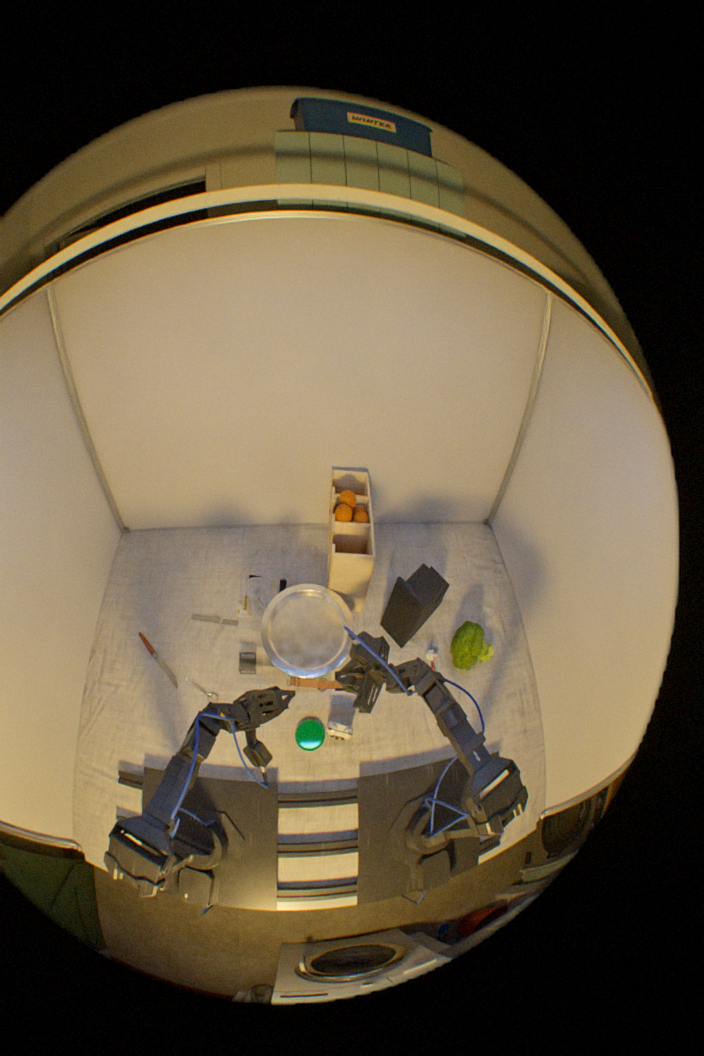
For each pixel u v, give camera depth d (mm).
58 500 877
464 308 707
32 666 689
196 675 999
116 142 416
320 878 615
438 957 268
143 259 632
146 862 306
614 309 451
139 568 1241
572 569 717
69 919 442
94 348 803
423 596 880
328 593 1021
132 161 595
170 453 1104
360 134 416
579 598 669
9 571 631
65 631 889
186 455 1113
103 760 812
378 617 1090
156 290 709
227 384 939
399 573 1183
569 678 666
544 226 546
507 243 187
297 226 602
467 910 730
